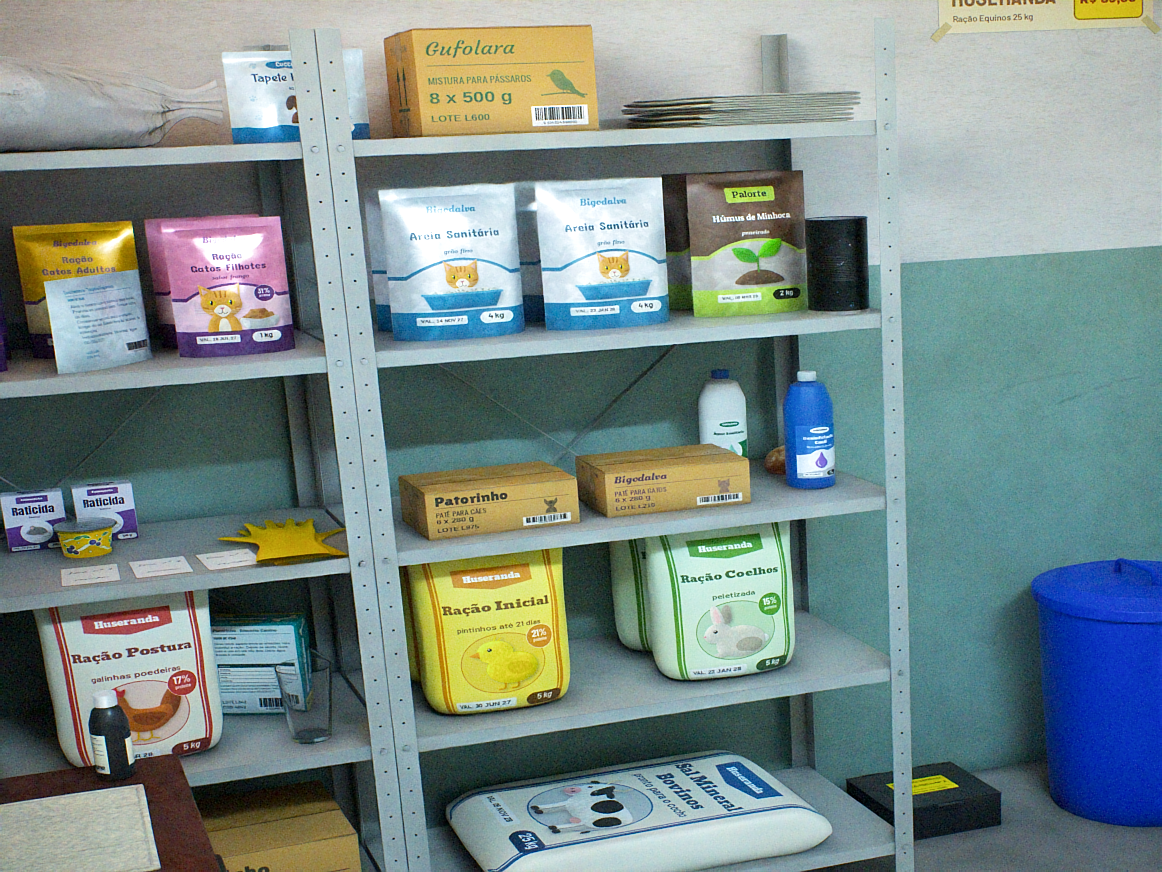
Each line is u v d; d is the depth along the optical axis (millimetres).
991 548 3602
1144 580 3400
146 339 2632
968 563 3592
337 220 2541
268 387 3022
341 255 2555
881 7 3234
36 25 2762
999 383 3513
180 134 2874
